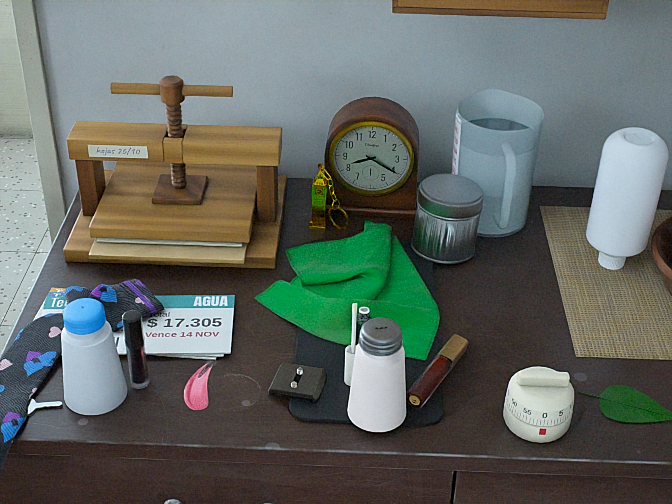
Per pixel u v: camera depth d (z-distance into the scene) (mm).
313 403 1011
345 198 1294
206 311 1126
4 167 2978
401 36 1305
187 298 1145
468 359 1077
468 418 1004
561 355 1084
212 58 1332
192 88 1176
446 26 1296
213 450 970
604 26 1288
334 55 1323
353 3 1283
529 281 1193
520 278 1198
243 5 1289
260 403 1016
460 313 1141
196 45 1322
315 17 1295
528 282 1192
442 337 1106
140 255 1182
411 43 1310
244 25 1305
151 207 1231
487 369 1064
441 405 1012
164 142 1195
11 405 997
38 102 1364
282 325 1119
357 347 953
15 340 1082
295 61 1330
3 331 2360
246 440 974
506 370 1063
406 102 1357
